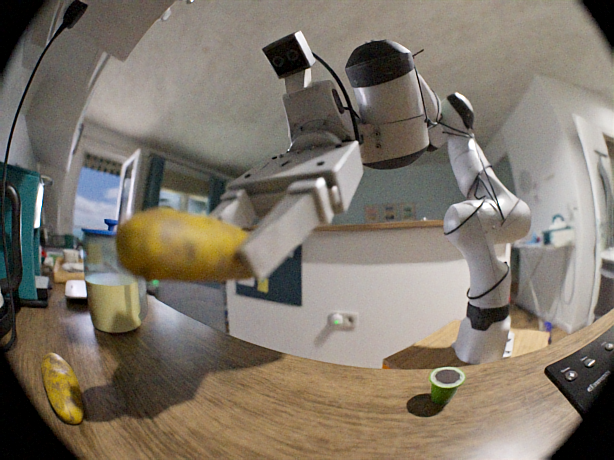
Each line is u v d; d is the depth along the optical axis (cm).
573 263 81.2
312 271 118.8
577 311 59.9
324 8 106.2
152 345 19.7
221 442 7.9
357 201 469.7
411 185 425.9
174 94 185.7
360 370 20.1
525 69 102.1
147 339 20.7
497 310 30.2
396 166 28.6
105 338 15.8
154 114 213.1
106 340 15.5
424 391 13.8
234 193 16.5
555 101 88.3
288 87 20.0
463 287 85.1
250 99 219.7
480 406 8.5
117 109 176.0
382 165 29.1
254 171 20.0
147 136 264.3
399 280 99.5
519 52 87.5
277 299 124.5
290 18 115.4
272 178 16.0
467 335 35.0
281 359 23.1
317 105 21.6
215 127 274.5
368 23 117.3
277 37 134.4
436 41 120.1
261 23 117.8
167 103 198.4
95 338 14.4
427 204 407.2
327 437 9.8
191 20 98.9
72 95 37.5
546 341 21.8
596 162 52.7
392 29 119.3
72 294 20.1
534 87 111.7
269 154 385.8
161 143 297.1
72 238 67.7
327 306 112.3
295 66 18.6
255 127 285.6
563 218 98.3
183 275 7.1
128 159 242.5
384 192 448.1
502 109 181.3
